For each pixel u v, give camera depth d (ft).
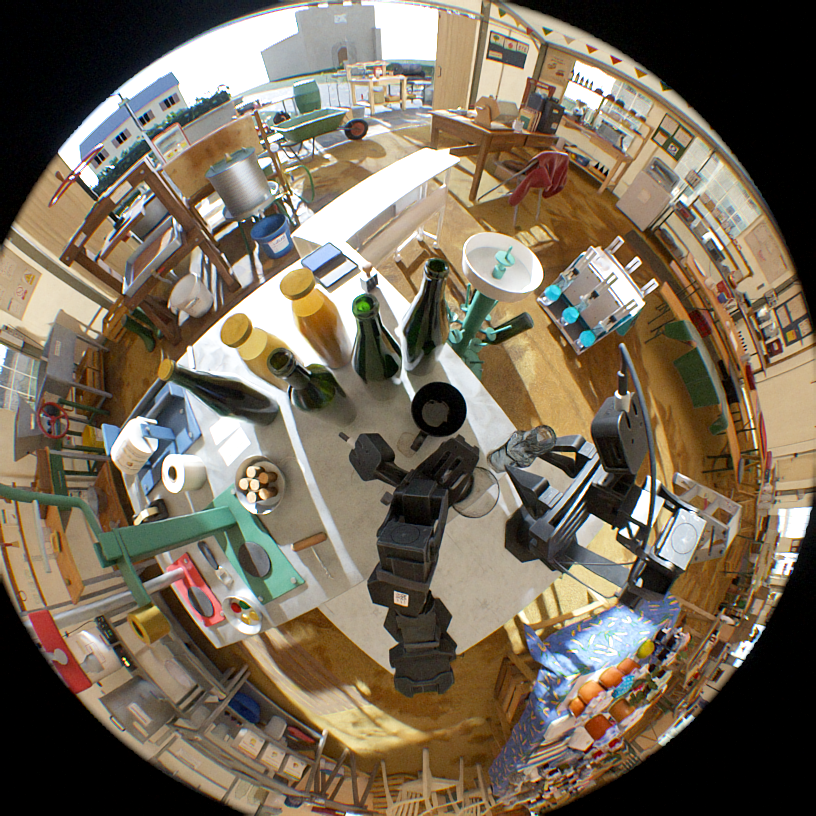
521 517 2.164
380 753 2.665
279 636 3.681
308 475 1.688
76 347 4.042
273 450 1.722
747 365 1.909
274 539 1.605
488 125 3.057
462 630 1.978
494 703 3.143
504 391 4.524
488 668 3.449
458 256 5.112
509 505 2.218
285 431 1.746
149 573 3.816
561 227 5.438
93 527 0.497
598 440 0.445
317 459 1.707
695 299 3.390
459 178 5.829
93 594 1.789
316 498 1.660
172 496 1.656
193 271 5.370
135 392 4.724
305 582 1.544
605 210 5.872
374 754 2.644
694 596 2.982
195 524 1.178
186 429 1.722
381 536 0.680
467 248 1.866
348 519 1.632
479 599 2.046
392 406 1.764
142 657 1.941
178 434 1.715
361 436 0.973
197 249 5.573
